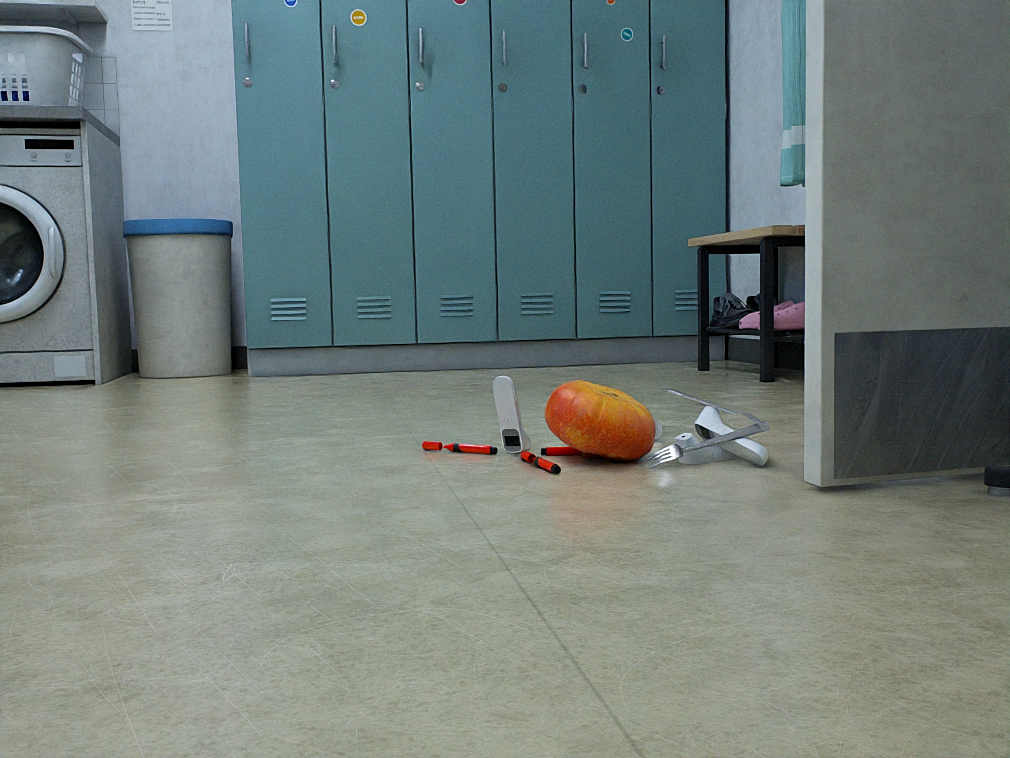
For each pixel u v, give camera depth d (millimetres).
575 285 3685
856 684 669
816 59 1262
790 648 739
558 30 3600
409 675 702
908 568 942
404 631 795
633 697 655
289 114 3442
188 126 3861
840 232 1275
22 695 683
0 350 3277
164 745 600
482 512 1226
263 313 3478
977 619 795
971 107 1316
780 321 2895
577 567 970
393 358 3595
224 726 625
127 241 3560
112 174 3639
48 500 1364
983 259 1339
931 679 675
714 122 3741
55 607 879
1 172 3235
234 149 3900
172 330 3514
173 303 3503
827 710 629
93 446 1876
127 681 703
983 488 1307
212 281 3566
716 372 3272
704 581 914
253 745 597
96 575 980
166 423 2210
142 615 851
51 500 1364
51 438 2002
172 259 3484
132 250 3529
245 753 587
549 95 3612
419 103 3524
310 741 601
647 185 3710
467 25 3535
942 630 771
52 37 3282
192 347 3539
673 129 3712
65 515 1264
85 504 1331
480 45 3550
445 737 602
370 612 845
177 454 1753
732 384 2839
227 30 3861
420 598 881
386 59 3491
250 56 3402
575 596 877
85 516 1255
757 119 3534
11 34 3250
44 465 1665
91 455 1764
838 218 1273
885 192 1289
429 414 2270
